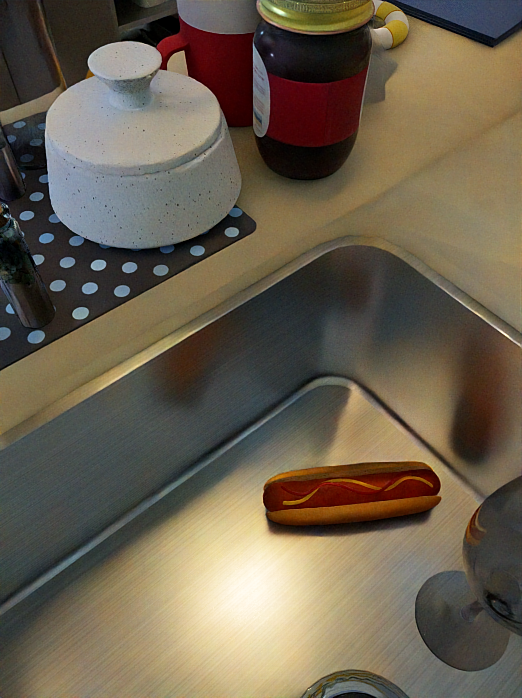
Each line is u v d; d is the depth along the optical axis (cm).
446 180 44.7
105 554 46.3
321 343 51.7
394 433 53.2
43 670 41.4
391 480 47.0
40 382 33.0
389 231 41.9
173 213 37.2
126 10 157.4
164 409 41.1
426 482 47.1
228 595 44.6
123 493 45.3
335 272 44.5
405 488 46.9
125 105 36.2
